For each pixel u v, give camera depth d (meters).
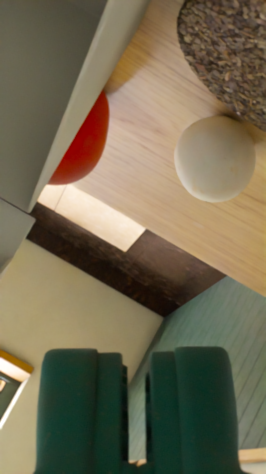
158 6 0.443
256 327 2.654
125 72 0.515
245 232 0.627
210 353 0.135
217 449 0.121
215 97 0.491
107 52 0.339
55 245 4.379
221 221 0.631
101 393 0.129
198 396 0.128
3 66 0.455
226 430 0.124
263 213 0.588
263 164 0.531
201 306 3.641
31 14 0.463
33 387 4.239
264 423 2.116
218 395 0.128
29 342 4.277
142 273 4.270
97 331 4.342
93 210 3.851
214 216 0.629
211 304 3.471
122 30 0.353
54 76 0.459
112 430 0.124
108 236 4.047
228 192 0.495
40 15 0.464
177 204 0.642
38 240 4.369
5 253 0.446
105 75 0.417
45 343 4.289
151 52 0.483
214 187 0.491
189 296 4.054
